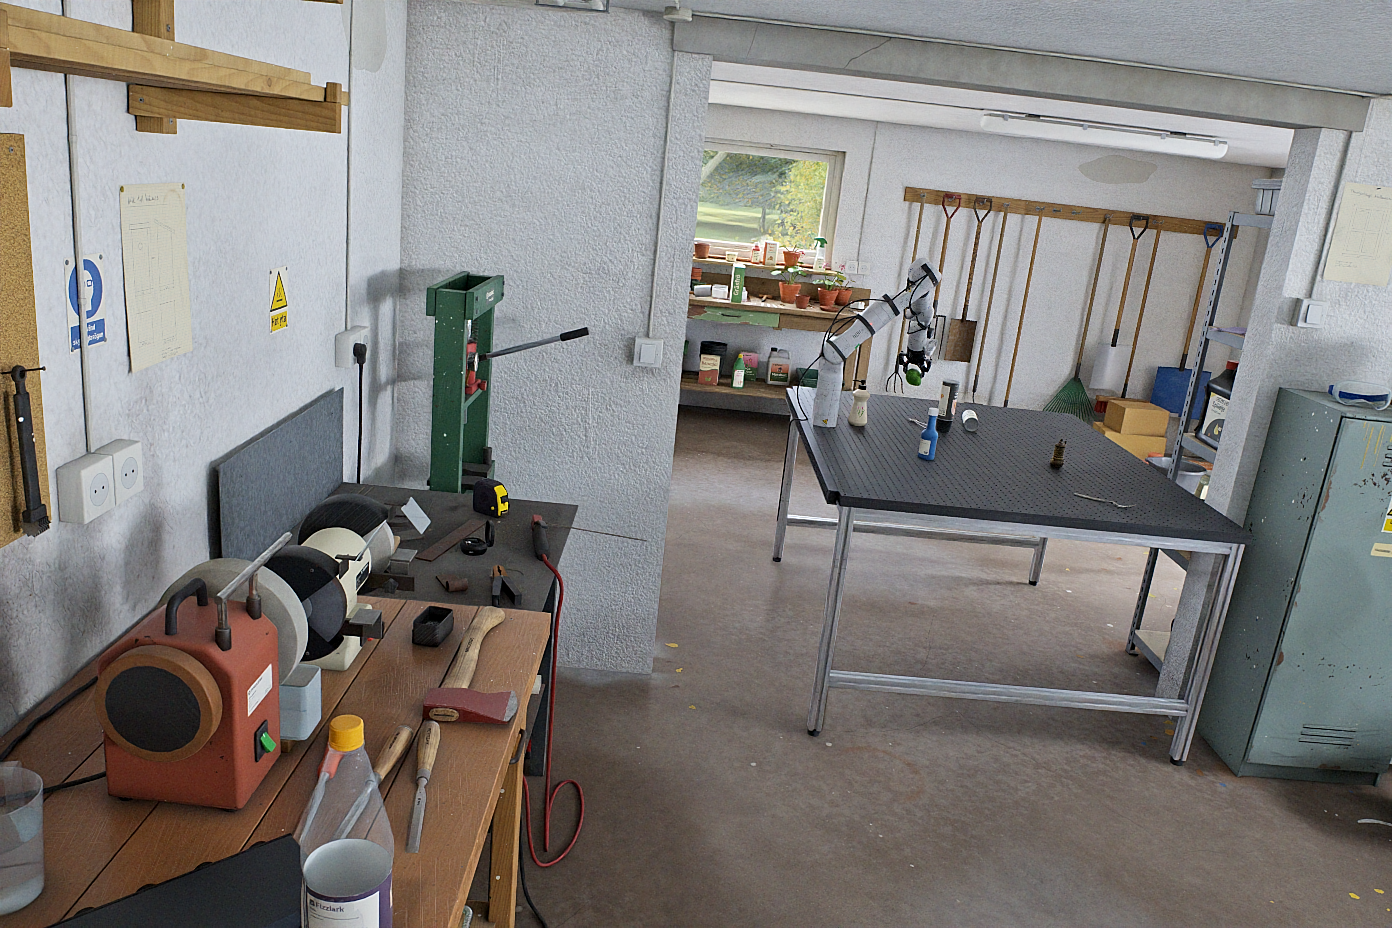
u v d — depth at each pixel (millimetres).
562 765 2944
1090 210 7085
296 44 2169
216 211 1884
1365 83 2733
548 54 2964
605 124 3018
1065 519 3022
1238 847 2869
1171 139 5006
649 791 2865
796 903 2479
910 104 5250
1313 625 3069
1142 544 3056
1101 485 3405
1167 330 7340
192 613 1281
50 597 1475
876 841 2747
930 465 3428
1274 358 3206
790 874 2581
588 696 3336
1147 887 2661
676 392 3245
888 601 4352
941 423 3892
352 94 2523
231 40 1868
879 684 3195
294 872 1105
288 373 2322
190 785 1258
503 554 2341
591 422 3274
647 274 3142
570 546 3393
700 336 7368
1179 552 3759
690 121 3015
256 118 1549
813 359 7412
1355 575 3022
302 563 1519
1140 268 7217
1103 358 7259
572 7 2363
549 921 2335
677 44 2936
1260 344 3243
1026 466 3546
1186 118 4308
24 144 1286
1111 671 3904
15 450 1333
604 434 3285
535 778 2869
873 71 2955
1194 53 2601
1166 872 2730
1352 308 3160
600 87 2989
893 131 6965
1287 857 2842
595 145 3035
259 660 1285
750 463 6186
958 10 2389
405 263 3135
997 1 2223
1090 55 2853
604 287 3153
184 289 1786
